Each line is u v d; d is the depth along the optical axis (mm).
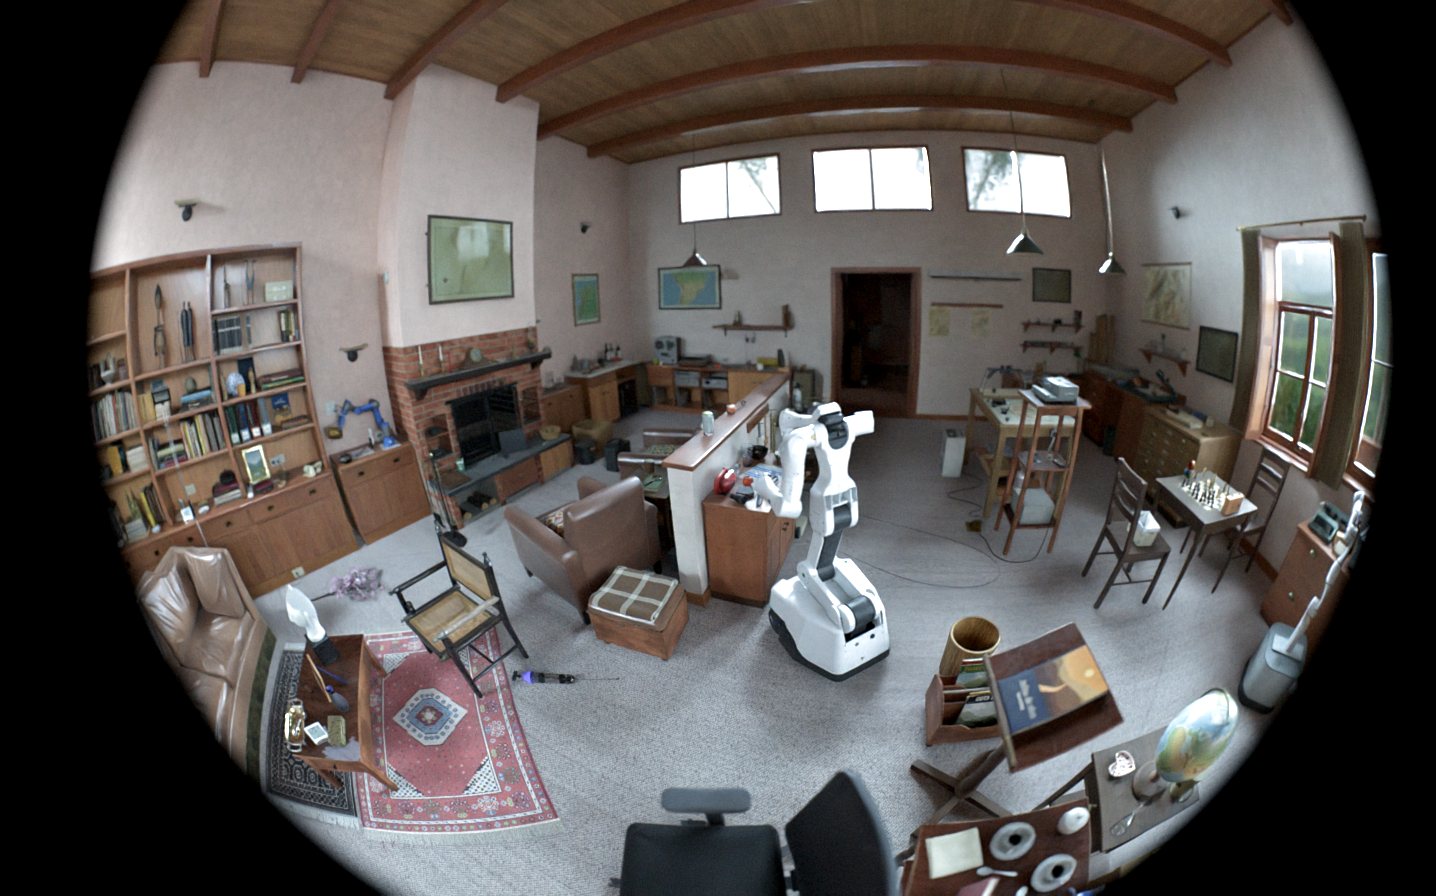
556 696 1385
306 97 1534
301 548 1529
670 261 6658
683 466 2075
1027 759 425
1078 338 4579
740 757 1132
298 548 1501
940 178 5008
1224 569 914
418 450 2809
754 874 381
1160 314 2945
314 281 2096
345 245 2368
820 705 1414
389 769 520
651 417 6221
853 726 1254
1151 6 1018
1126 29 1467
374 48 1758
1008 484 2594
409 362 2714
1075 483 3074
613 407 5820
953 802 661
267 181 1428
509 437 3688
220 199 982
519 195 3815
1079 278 4454
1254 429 1230
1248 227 1243
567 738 1135
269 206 1512
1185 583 1212
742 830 560
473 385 3411
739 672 1674
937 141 4918
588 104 4127
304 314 2021
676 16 2452
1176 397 2578
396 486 2592
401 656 1278
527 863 376
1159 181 2603
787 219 5887
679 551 2216
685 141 5797
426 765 669
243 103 884
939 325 5319
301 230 1889
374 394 2759
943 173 4979
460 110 2857
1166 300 2805
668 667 1698
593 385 5378
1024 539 2459
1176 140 2067
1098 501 2643
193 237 775
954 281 5182
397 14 1523
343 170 2183
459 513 2791
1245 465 1303
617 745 1151
